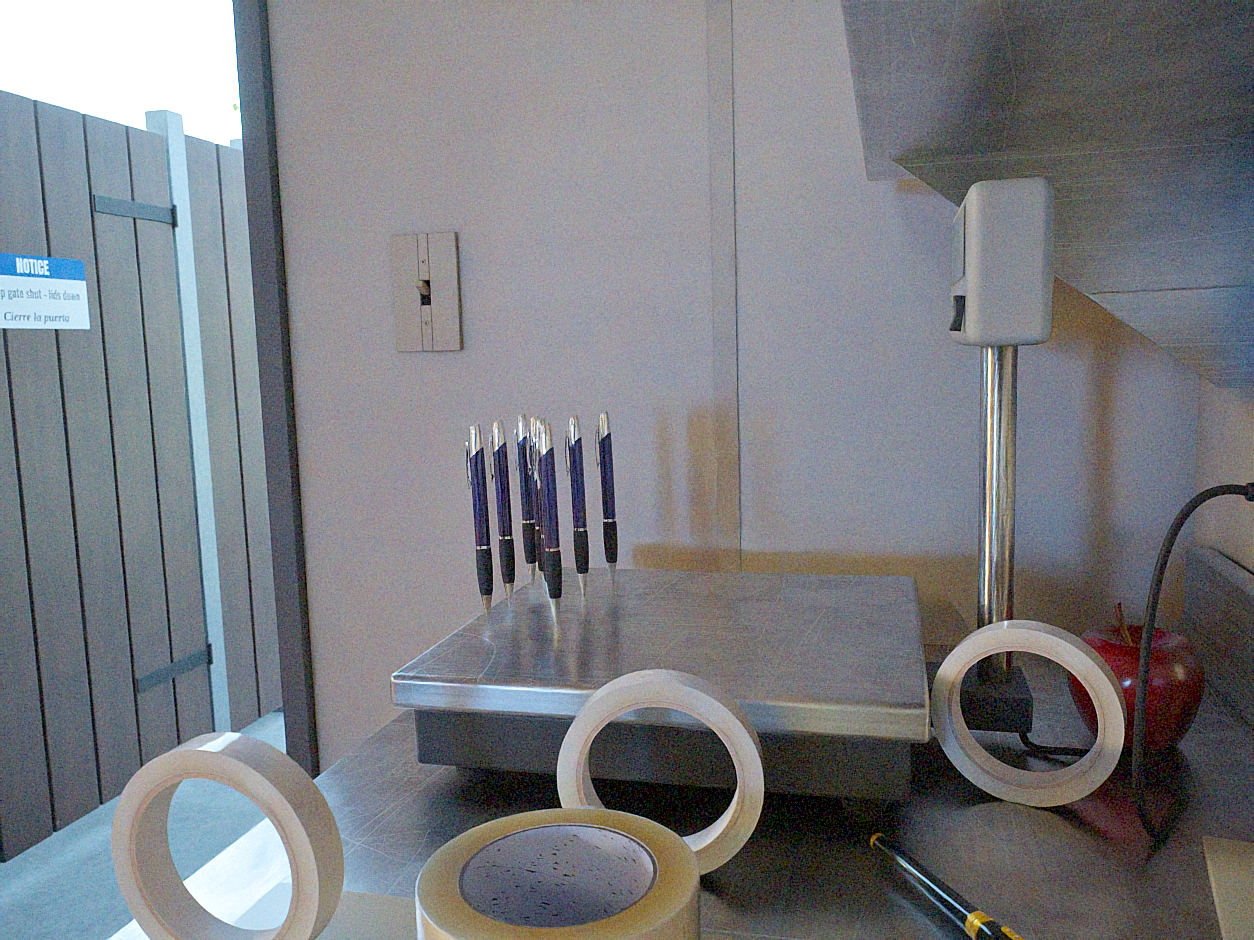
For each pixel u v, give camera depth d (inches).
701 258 37.09
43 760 89.96
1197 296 27.48
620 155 37.38
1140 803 20.03
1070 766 22.33
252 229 40.96
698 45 36.19
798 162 35.82
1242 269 27.13
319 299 41.20
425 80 38.93
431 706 23.46
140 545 101.56
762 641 25.35
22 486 87.77
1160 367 33.69
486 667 23.93
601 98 37.30
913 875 18.74
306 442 42.15
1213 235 27.20
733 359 37.16
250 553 119.02
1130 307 27.93
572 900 17.74
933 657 32.69
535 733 23.29
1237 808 21.80
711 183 36.59
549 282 38.66
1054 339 34.41
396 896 19.06
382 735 27.42
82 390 94.25
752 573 32.84
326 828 16.21
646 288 37.74
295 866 15.89
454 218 39.31
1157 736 24.27
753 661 23.78
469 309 39.61
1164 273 27.61
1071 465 34.76
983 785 22.67
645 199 37.34
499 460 28.67
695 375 37.67
